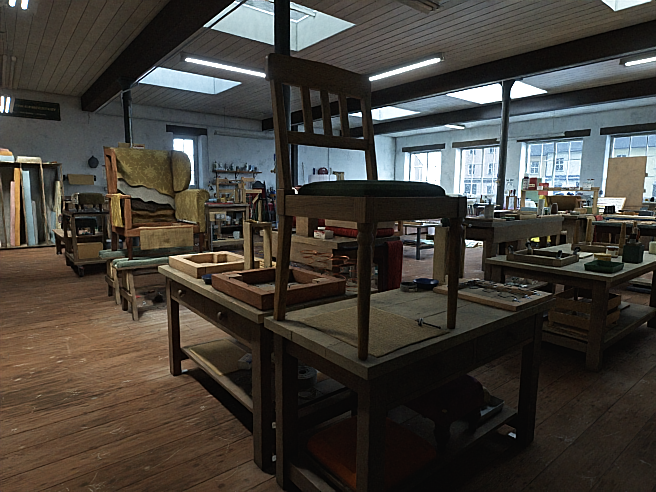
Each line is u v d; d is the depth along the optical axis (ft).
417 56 18.967
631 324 9.605
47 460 5.505
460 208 4.200
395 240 7.939
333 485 5.079
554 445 5.916
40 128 26.593
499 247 19.042
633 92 22.776
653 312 10.876
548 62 17.582
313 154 40.481
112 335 10.211
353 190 3.680
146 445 5.842
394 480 4.379
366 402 3.674
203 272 6.833
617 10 14.015
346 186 3.778
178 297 7.435
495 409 5.835
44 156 26.886
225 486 5.049
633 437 6.124
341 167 42.924
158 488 5.007
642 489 5.050
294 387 4.933
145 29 15.725
